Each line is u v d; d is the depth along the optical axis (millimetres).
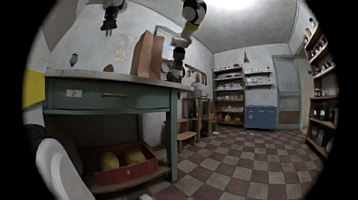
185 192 461
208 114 1717
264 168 489
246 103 2211
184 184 555
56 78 118
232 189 407
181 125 1569
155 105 508
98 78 267
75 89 202
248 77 2098
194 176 657
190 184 552
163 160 677
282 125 1236
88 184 174
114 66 869
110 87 329
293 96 1105
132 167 407
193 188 502
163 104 549
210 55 2780
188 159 966
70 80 178
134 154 514
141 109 449
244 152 932
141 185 487
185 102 1804
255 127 1679
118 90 358
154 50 521
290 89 1178
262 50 1709
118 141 892
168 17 1399
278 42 1209
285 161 382
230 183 482
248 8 766
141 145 744
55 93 117
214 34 1892
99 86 290
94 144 654
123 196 312
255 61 1939
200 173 694
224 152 1048
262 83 1713
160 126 1374
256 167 563
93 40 595
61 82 140
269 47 1511
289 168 252
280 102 1436
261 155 729
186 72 1834
